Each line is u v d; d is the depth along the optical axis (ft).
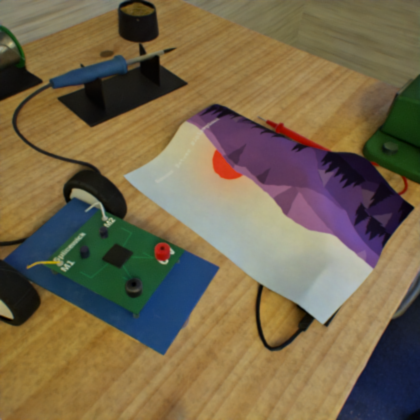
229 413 1.144
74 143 1.824
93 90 1.958
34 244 1.273
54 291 1.173
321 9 4.694
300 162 1.574
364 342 1.298
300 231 1.492
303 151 1.618
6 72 2.101
